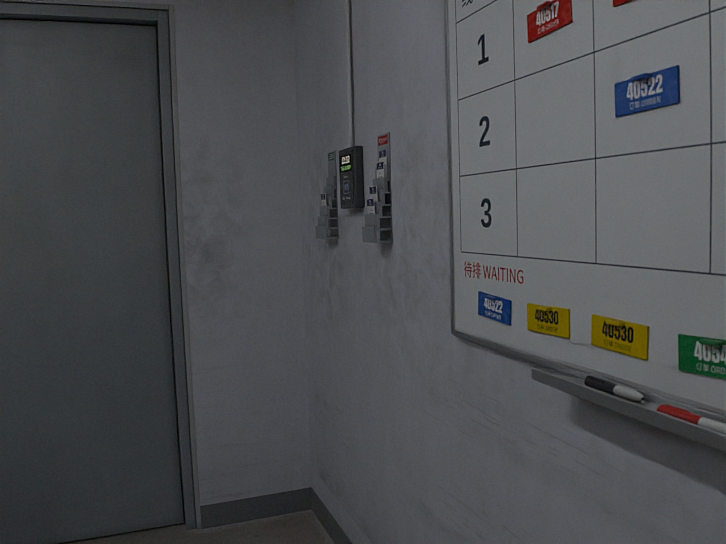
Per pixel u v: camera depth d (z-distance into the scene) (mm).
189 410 2608
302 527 2655
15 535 2464
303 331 2759
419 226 1640
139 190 2544
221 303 2628
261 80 2620
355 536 2280
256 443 2720
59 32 2398
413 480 1769
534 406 1214
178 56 2499
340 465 2396
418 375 1699
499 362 1322
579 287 1051
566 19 1030
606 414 1027
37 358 2453
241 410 2687
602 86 970
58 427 2496
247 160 2624
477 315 1366
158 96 2543
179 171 2529
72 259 2474
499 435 1337
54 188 2433
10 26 2336
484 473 1403
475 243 1357
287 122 2670
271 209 2673
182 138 2527
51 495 2503
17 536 2466
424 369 1662
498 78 1236
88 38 2436
